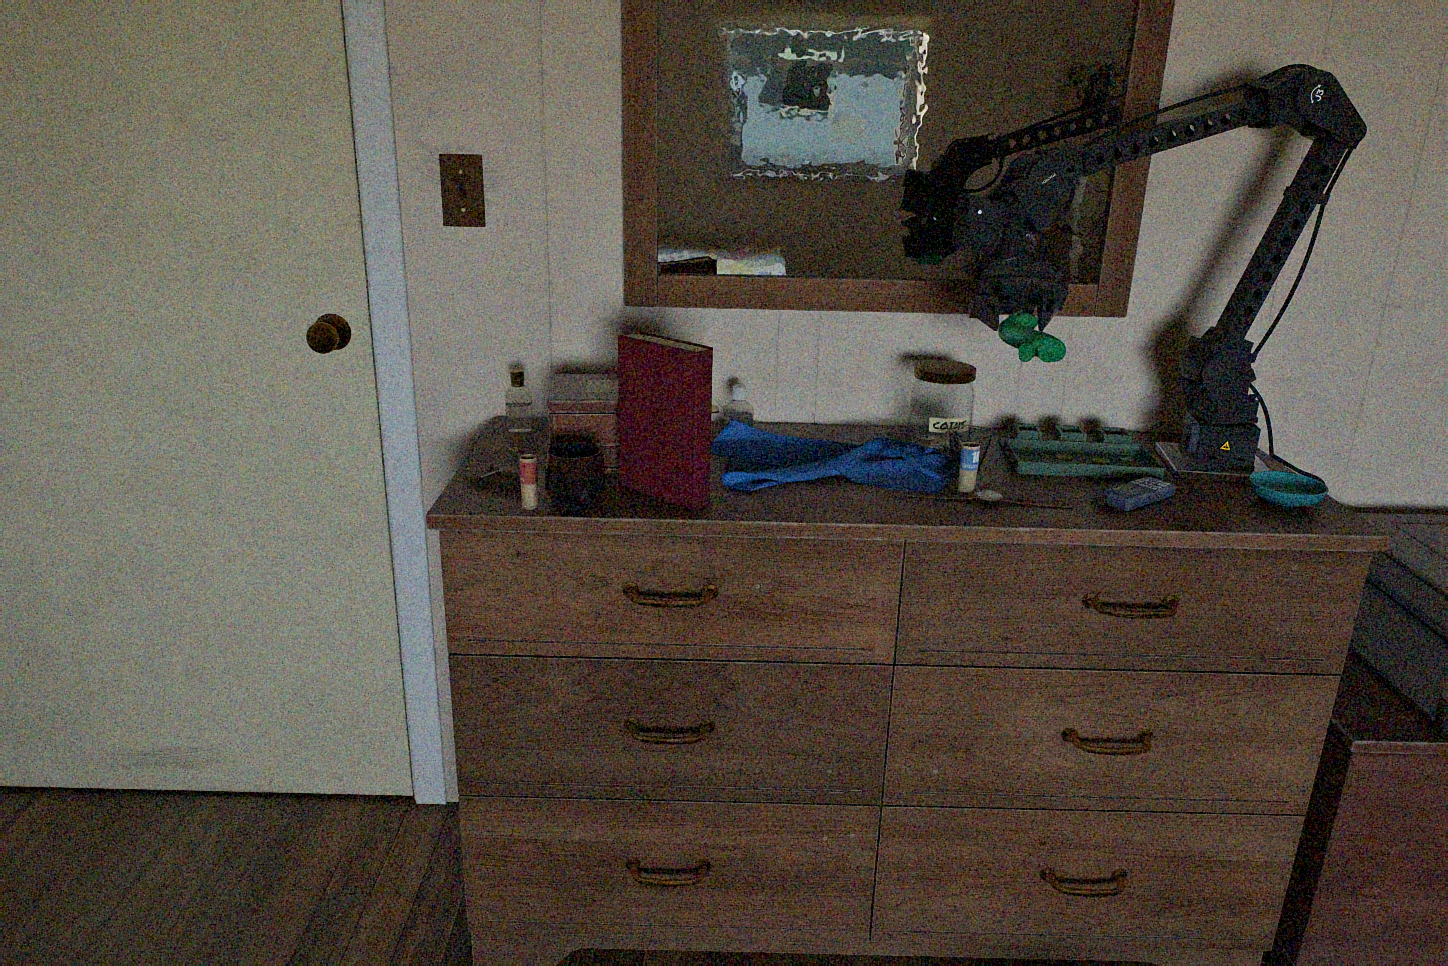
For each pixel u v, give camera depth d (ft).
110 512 6.408
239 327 6.013
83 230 5.836
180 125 5.643
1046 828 5.295
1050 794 5.226
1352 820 5.261
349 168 5.710
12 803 6.982
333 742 6.950
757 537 4.773
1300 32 5.429
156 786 7.082
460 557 4.819
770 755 5.164
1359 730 5.145
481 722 5.116
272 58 5.525
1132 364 6.029
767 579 4.842
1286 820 5.265
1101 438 5.700
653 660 4.994
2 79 5.573
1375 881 5.386
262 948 5.859
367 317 5.986
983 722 5.089
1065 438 5.678
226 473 6.315
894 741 5.130
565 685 5.042
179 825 6.810
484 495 4.935
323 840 6.704
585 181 5.715
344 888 6.308
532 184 5.723
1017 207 4.770
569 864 5.399
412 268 5.883
